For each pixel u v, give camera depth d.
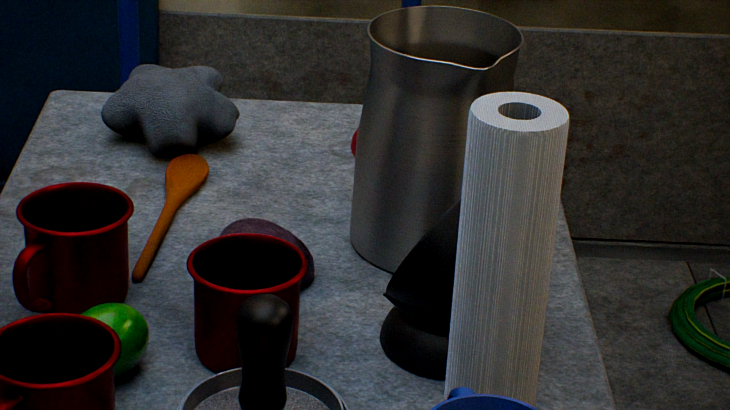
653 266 2.909
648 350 2.634
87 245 1.115
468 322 0.968
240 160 1.412
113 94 1.423
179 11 2.773
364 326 1.156
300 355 1.115
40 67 2.772
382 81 1.181
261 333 0.951
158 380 1.077
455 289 0.976
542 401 1.077
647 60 2.813
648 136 2.887
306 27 2.783
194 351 1.113
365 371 1.100
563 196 2.949
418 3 1.802
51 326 1.003
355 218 1.250
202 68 1.468
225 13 2.775
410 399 1.071
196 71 1.455
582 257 2.927
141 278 1.197
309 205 1.336
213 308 1.059
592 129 2.880
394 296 1.092
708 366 2.598
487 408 0.867
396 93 1.171
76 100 1.519
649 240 2.995
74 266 1.121
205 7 2.771
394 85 1.170
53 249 1.115
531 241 0.933
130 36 1.788
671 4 2.768
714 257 2.946
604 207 2.960
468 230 0.943
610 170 2.922
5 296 1.171
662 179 2.931
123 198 1.162
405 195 1.194
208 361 1.085
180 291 1.190
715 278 2.812
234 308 1.052
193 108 1.388
